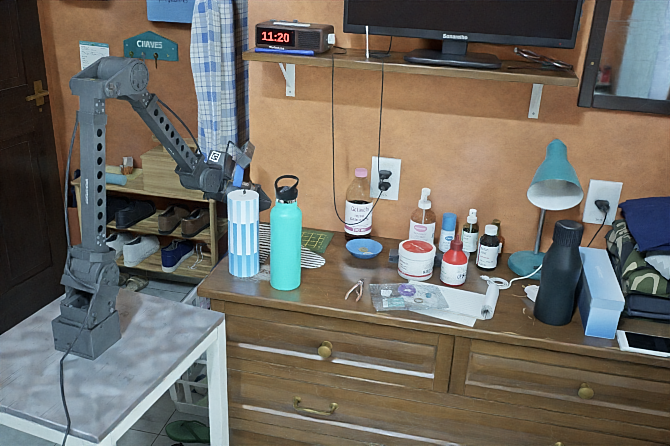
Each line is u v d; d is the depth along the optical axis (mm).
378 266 1720
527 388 1513
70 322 1284
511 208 1802
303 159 1881
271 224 1532
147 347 1341
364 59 1573
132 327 1406
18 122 2710
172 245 3211
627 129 1658
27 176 2814
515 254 1770
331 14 1710
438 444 1619
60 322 1293
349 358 1587
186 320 1440
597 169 1712
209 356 1493
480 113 1723
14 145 2720
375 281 1643
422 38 1584
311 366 1613
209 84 1958
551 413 1516
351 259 1751
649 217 1491
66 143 3247
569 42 1512
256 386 1676
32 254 2921
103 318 1304
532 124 1705
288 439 1727
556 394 1501
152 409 2485
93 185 1244
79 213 3055
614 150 1684
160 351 1330
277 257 1548
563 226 1412
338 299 1554
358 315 1507
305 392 1650
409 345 1537
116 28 2962
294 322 1575
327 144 1848
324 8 1708
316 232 1895
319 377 1621
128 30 2953
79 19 2984
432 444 1623
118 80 1218
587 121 1672
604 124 1666
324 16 1716
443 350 1514
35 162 2850
